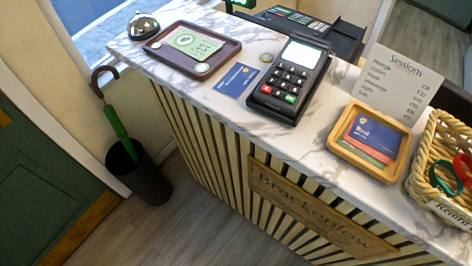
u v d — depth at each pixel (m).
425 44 2.146
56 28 0.705
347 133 0.368
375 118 0.380
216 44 0.508
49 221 1.021
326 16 1.907
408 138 0.346
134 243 1.306
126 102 1.103
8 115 0.656
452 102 0.411
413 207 0.304
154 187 1.240
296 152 0.370
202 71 0.465
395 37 2.207
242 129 0.406
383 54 0.350
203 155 0.914
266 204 0.848
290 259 1.215
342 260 0.797
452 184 0.304
